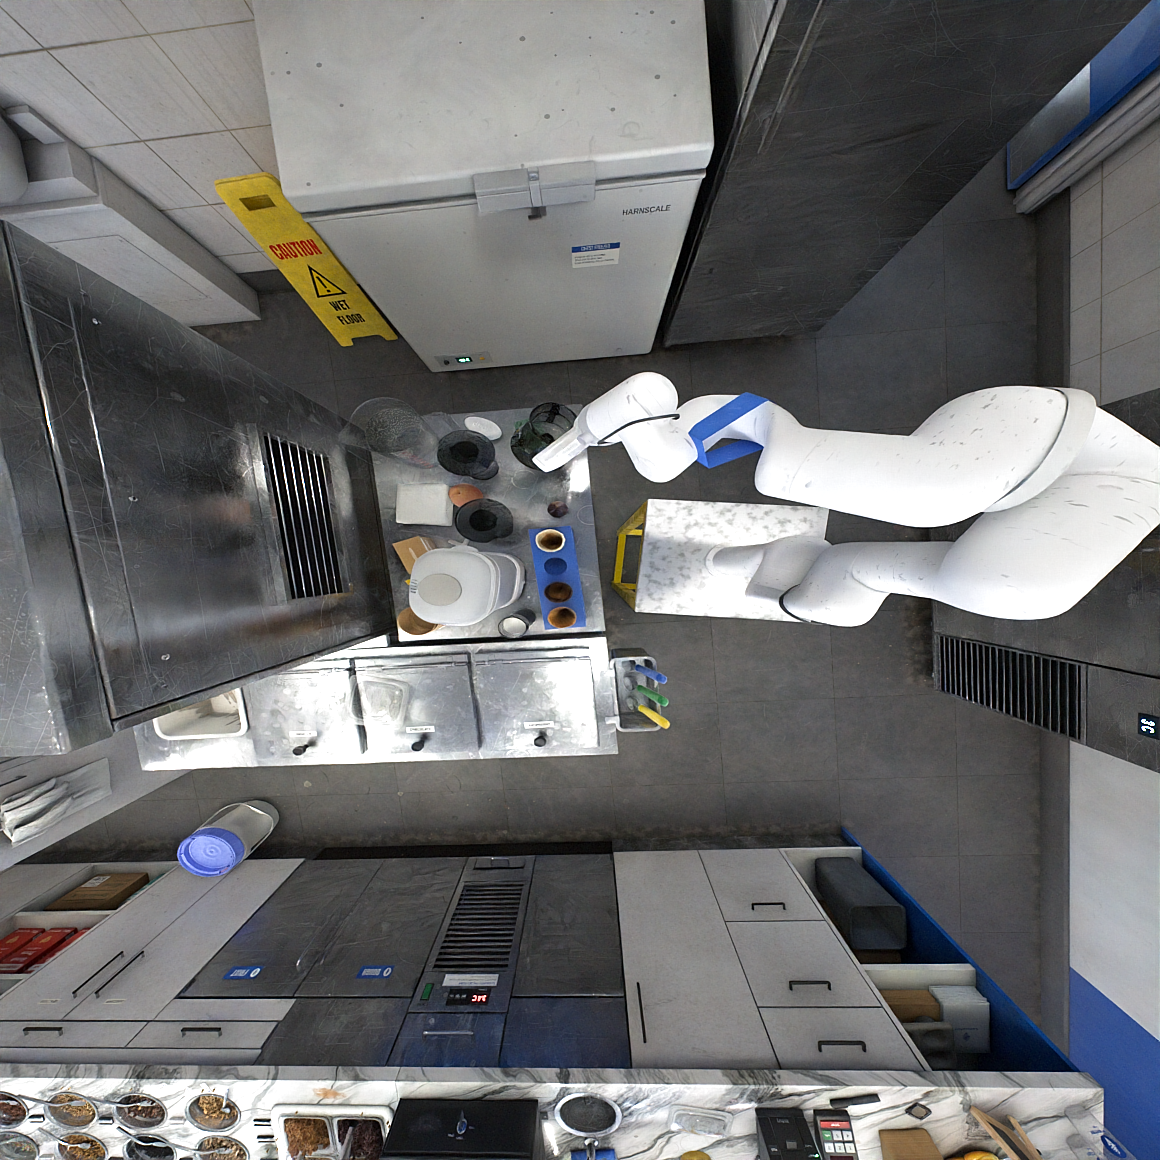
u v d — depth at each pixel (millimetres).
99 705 376
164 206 1309
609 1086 960
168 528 456
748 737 1791
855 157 829
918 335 1602
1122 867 1498
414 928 1424
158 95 1012
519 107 809
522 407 1704
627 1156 976
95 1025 1170
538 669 860
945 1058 1134
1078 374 1474
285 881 1692
